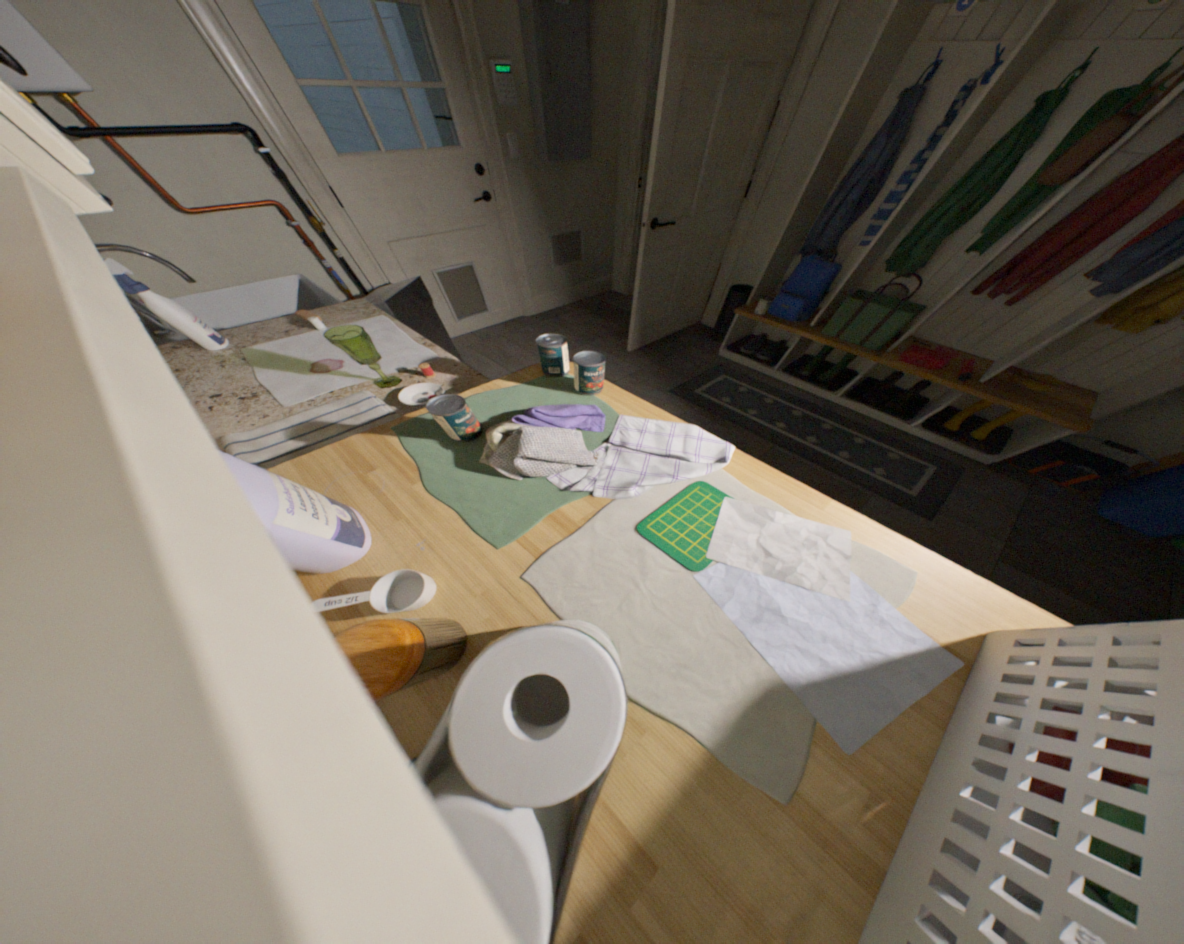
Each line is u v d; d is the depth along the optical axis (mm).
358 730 56
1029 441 1699
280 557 80
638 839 304
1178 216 1147
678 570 472
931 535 1553
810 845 305
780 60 1468
